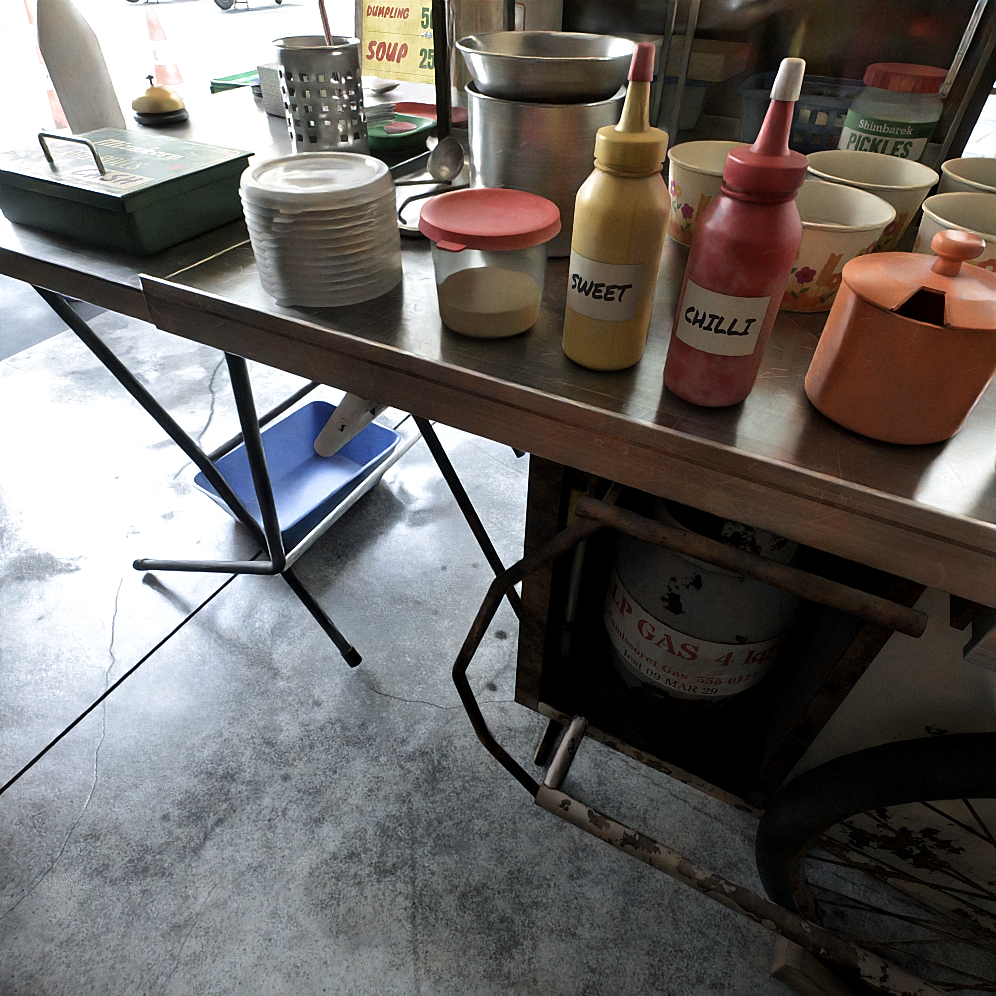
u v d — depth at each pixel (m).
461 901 0.890
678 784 1.016
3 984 0.811
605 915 0.880
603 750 1.056
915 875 0.715
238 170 0.666
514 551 1.386
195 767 1.025
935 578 0.366
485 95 0.567
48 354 1.976
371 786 1.007
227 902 0.885
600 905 0.889
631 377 0.465
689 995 0.814
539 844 0.947
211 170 0.638
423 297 0.558
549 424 0.433
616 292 0.420
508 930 0.865
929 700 0.555
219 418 1.736
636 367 0.475
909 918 0.690
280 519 1.446
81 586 1.297
